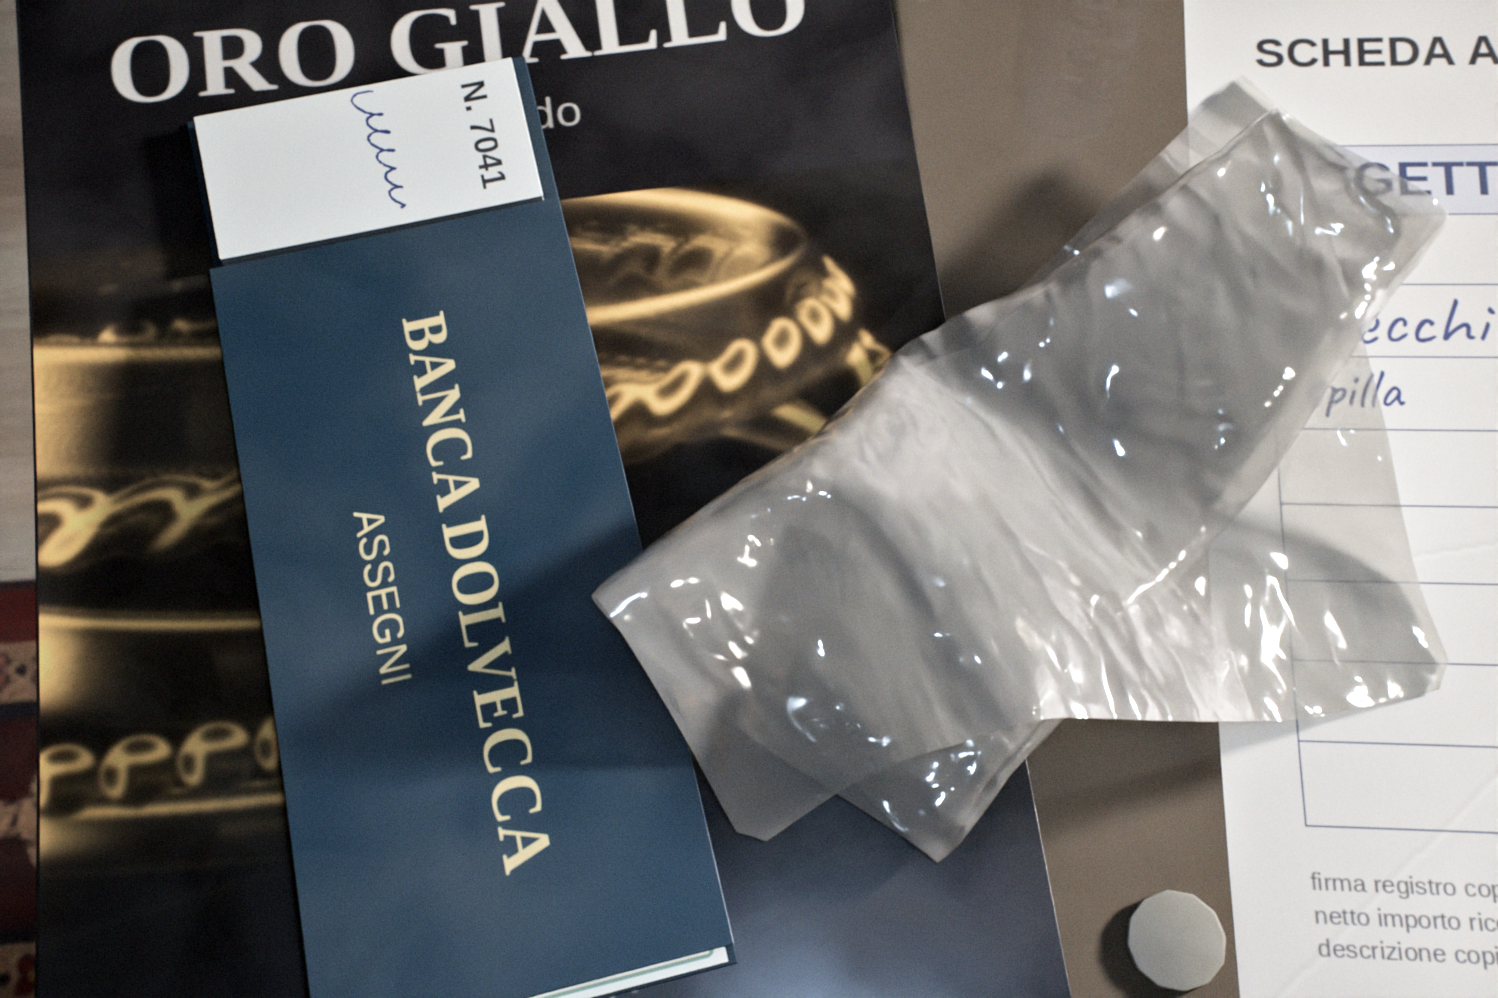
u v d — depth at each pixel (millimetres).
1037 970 392
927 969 392
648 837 377
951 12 495
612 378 435
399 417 419
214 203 444
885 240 446
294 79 460
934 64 490
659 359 436
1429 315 447
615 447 414
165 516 424
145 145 454
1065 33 492
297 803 382
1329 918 401
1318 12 472
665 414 432
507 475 412
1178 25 493
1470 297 448
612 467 412
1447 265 451
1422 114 463
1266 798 410
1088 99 486
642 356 437
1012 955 393
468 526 407
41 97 458
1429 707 417
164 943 395
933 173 480
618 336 438
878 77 460
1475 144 460
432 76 455
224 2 466
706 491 426
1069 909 421
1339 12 472
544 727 387
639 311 440
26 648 1203
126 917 397
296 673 394
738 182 451
